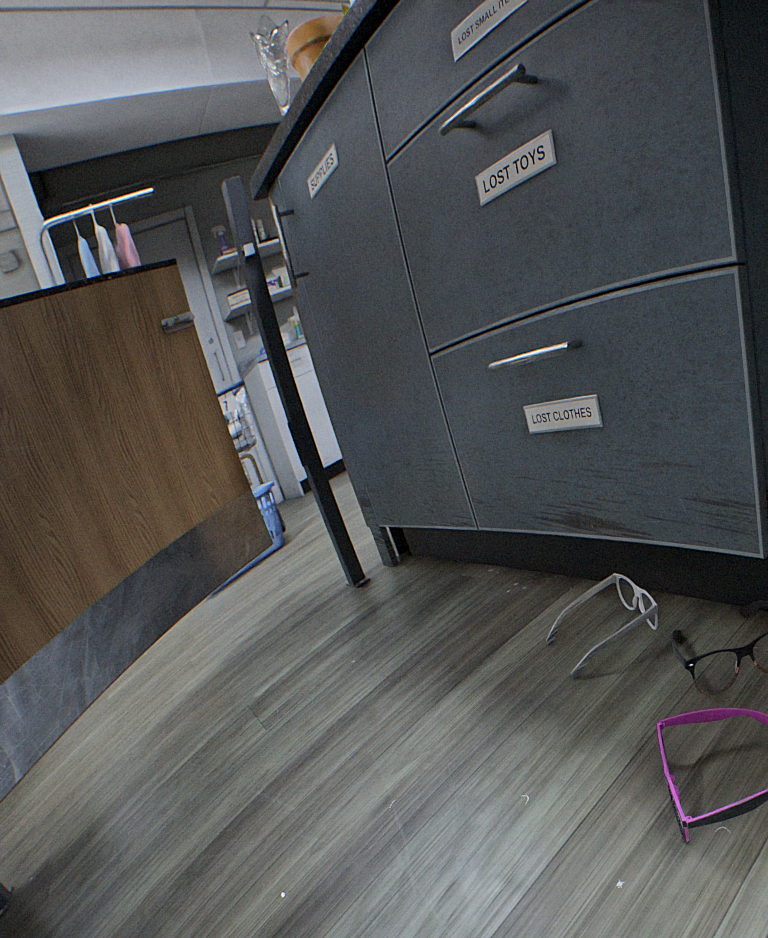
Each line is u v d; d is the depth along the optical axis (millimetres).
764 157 432
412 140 503
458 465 841
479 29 376
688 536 671
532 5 345
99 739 898
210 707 857
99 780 740
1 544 471
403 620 941
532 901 450
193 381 871
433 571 1109
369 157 547
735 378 519
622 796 530
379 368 813
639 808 516
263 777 643
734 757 549
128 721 927
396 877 484
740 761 544
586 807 525
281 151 580
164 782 683
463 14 370
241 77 1234
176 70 985
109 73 774
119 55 771
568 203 482
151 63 887
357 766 627
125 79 835
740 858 458
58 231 1213
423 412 814
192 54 1005
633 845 484
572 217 491
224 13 1019
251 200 2172
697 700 625
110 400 660
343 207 628
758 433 553
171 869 521
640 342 548
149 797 657
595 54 365
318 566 1410
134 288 647
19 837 635
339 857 512
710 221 432
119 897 487
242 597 1421
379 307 723
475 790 564
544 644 774
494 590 957
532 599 896
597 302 542
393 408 855
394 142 516
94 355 596
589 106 403
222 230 2009
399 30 401
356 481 1086
